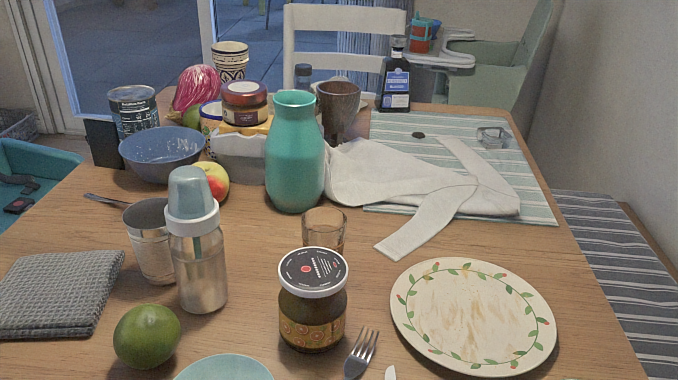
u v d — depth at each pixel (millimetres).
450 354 588
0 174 1252
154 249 636
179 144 966
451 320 639
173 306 651
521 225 839
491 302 669
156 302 656
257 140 864
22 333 588
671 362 928
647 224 1395
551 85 2239
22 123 2706
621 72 1612
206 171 844
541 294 697
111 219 808
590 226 1294
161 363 554
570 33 2066
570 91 2017
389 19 1492
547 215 862
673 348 956
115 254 702
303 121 768
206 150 992
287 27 1506
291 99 807
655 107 1402
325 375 569
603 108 1717
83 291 641
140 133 940
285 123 767
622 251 1211
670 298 1075
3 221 1165
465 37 1979
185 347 595
